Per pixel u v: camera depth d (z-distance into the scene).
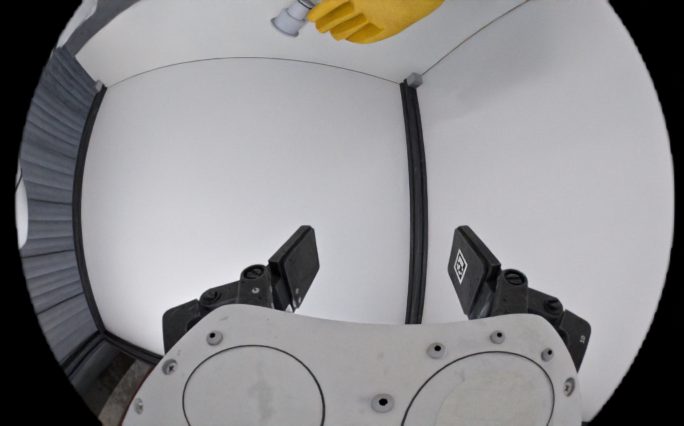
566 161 0.119
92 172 0.146
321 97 0.348
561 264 0.121
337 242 0.343
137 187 0.214
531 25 0.092
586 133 0.080
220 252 0.272
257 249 0.295
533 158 0.169
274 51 0.295
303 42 0.281
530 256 0.170
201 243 0.261
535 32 0.094
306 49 0.302
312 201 0.332
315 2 0.188
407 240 0.396
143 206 0.219
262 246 0.298
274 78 0.316
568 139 0.111
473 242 0.071
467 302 0.065
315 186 0.335
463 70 0.261
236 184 0.289
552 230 0.142
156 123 0.229
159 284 0.219
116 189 0.188
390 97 0.406
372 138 0.381
